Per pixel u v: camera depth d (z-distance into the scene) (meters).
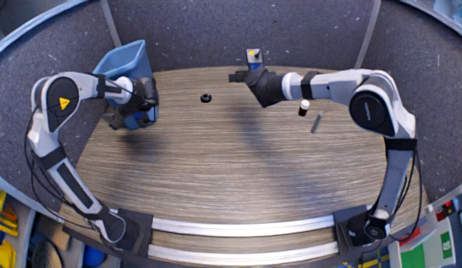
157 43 0.838
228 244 0.383
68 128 0.509
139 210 0.442
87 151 0.592
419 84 0.422
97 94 0.232
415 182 0.407
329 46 0.822
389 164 0.186
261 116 0.684
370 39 0.708
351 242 0.312
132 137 0.638
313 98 0.273
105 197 0.461
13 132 0.232
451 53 0.210
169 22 0.750
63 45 0.423
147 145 0.609
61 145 0.167
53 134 0.153
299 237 0.380
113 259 0.795
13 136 0.231
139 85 0.340
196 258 0.338
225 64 0.958
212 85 0.842
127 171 0.533
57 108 0.144
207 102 0.751
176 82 0.883
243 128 0.646
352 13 0.642
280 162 0.543
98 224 0.232
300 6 0.671
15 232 0.192
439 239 0.347
